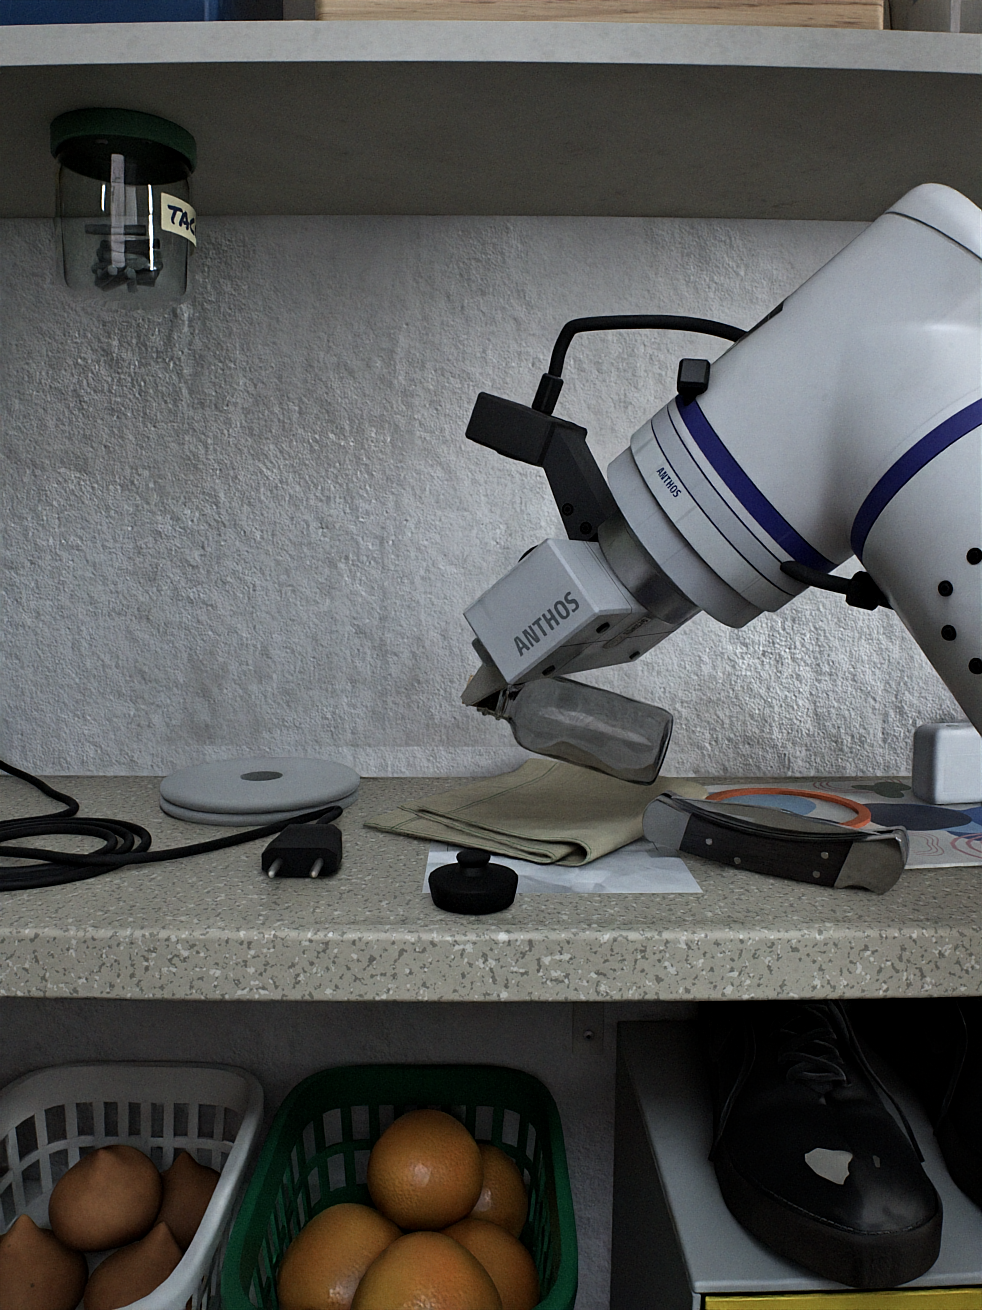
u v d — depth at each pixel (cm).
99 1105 66.3
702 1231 45.6
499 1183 60.2
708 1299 42.4
